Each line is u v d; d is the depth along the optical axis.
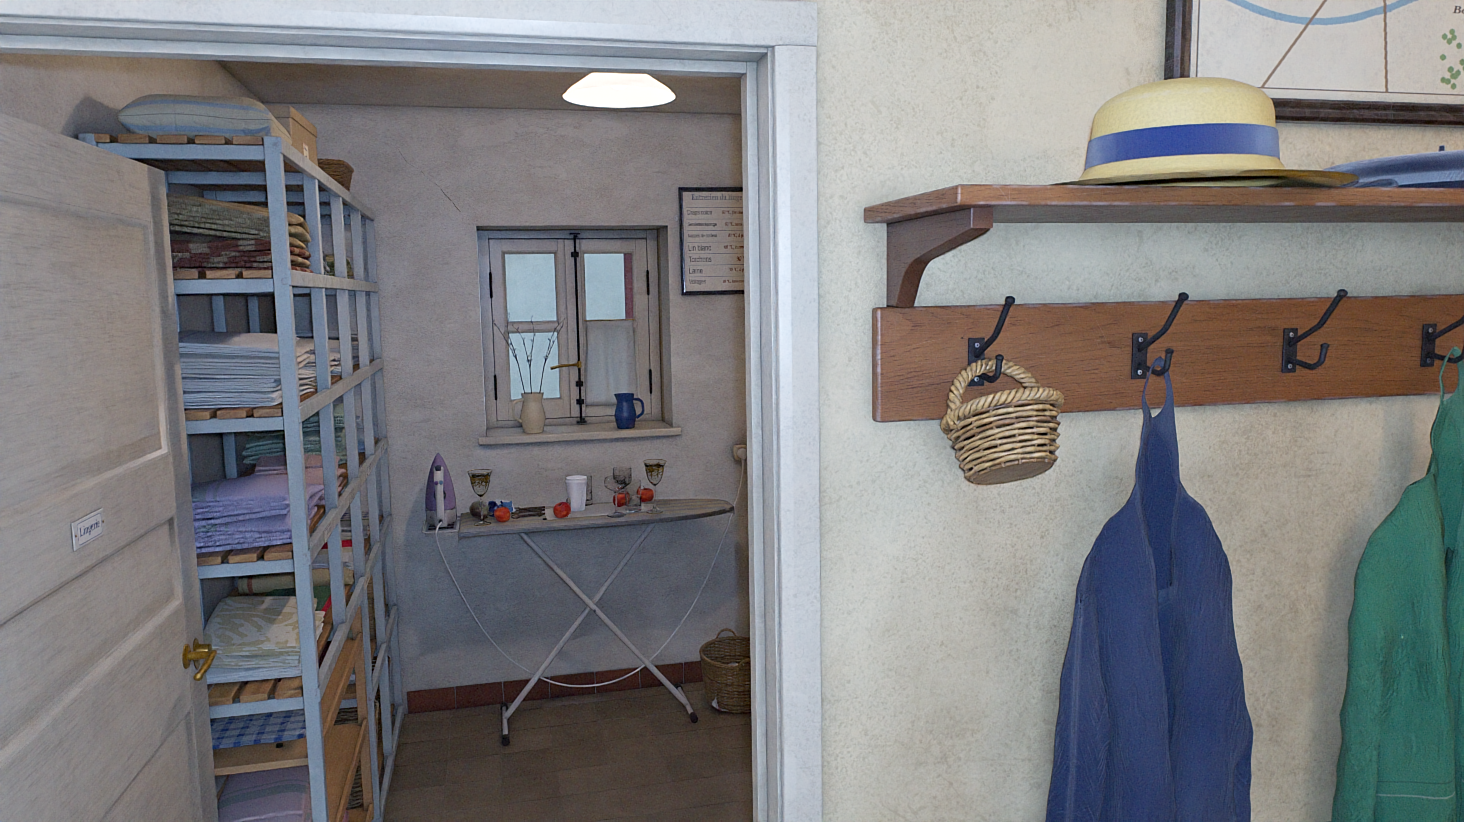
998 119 1.231
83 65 2.101
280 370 2.177
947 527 1.275
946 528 1.275
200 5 1.000
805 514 1.212
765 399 1.233
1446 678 1.346
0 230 1.407
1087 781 1.259
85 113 2.100
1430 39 1.361
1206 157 0.992
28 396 1.466
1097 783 1.265
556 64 1.148
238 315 3.331
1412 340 1.389
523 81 3.581
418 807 3.476
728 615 4.560
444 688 4.284
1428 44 1.361
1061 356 1.263
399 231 4.045
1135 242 1.294
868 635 1.266
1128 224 1.289
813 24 1.148
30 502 1.465
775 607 1.234
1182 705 1.262
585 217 4.213
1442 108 1.366
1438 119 1.356
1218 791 1.244
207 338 2.278
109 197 1.770
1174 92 1.005
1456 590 1.379
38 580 1.456
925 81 1.203
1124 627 1.251
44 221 1.544
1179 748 1.267
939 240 1.071
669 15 1.109
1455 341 1.407
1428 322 1.392
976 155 1.229
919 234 1.119
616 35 1.101
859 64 1.181
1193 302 1.300
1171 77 1.263
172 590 2.031
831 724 1.268
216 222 2.184
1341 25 1.325
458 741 3.990
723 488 4.488
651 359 4.621
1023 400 1.104
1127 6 1.255
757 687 1.292
